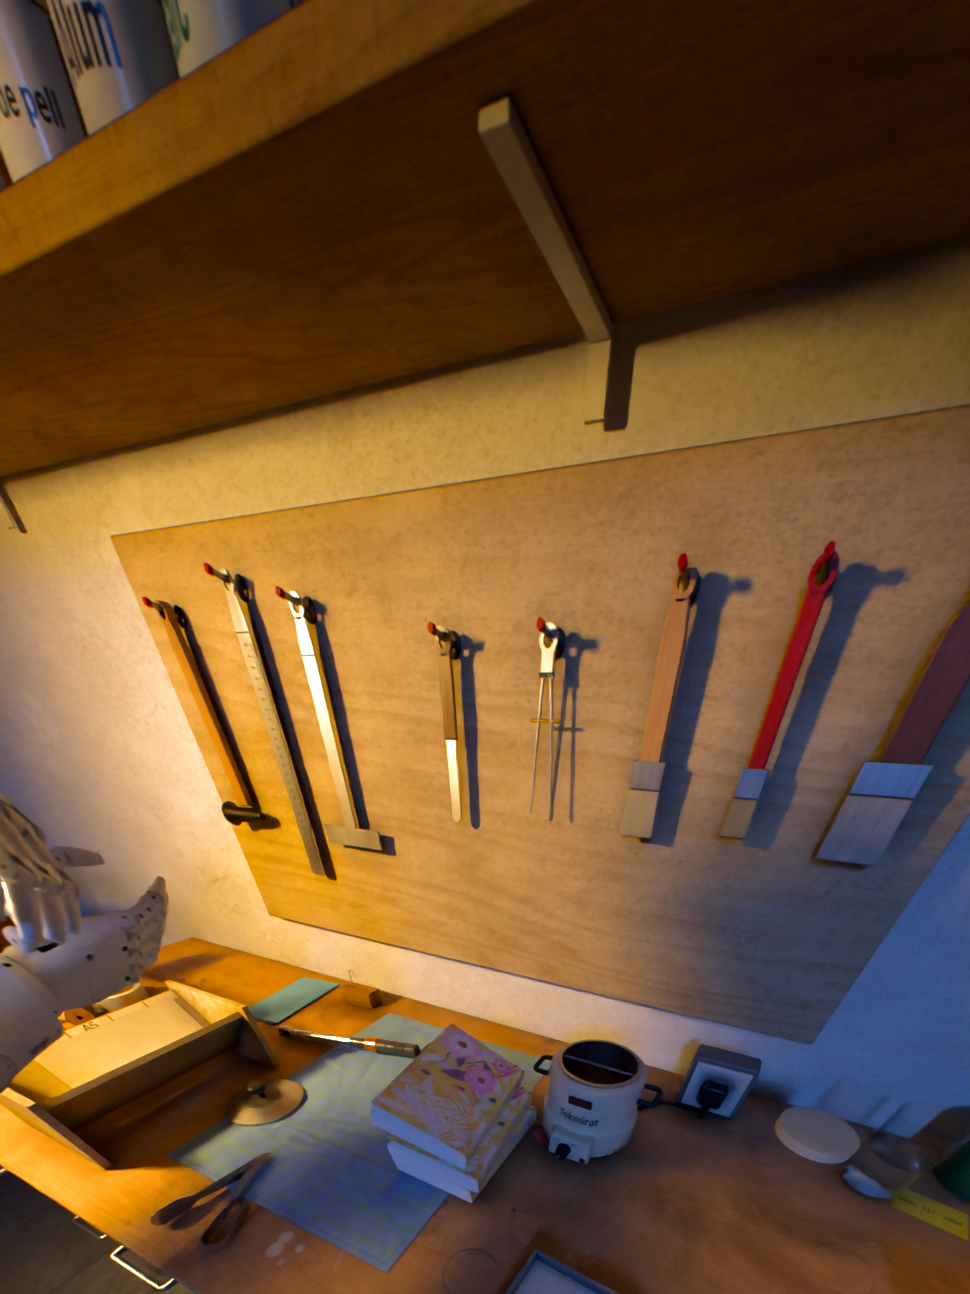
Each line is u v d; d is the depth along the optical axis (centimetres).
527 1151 59.0
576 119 21.1
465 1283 44.6
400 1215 50.4
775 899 50.0
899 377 29.0
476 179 23.6
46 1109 47.0
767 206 24.1
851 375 29.6
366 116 21.3
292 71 20.9
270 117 21.9
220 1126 60.3
